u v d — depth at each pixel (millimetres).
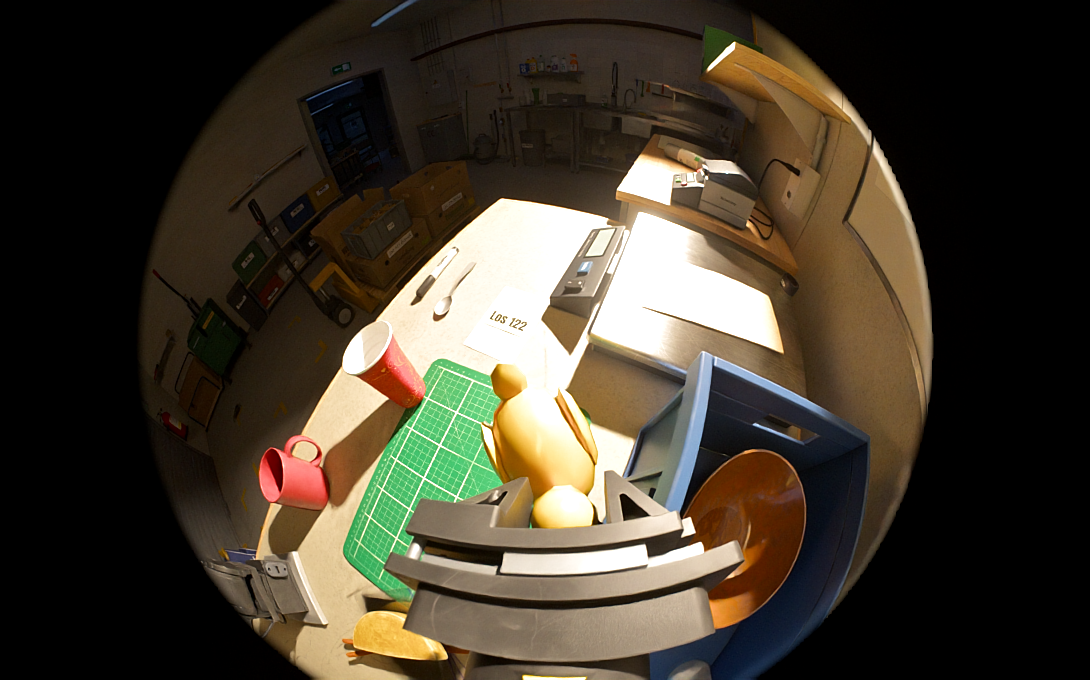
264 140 984
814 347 289
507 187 2579
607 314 330
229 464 934
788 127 288
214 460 902
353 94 3776
